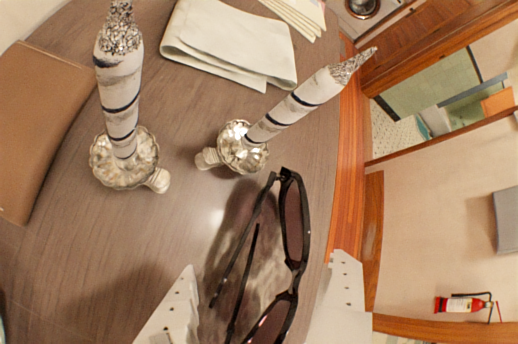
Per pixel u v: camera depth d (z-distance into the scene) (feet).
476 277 2.113
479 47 3.664
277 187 0.596
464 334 1.743
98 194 0.367
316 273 0.586
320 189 0.681
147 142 0.402
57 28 0.364
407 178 4.258
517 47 2.763
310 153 0.701
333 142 0.785
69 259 0.302
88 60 0.407
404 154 4.545
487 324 1.500
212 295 0.426
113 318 0.310
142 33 0.502
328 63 0.957
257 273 0.497
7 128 0.238
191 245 0.439
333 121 0.825
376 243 4.244
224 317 0.424
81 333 0.262
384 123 7.185
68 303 0.271
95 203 0.360
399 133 7.828
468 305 1.849
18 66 0.259
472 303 1.811
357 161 5.443
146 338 0.167
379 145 6.435
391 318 3.067
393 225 4.116
